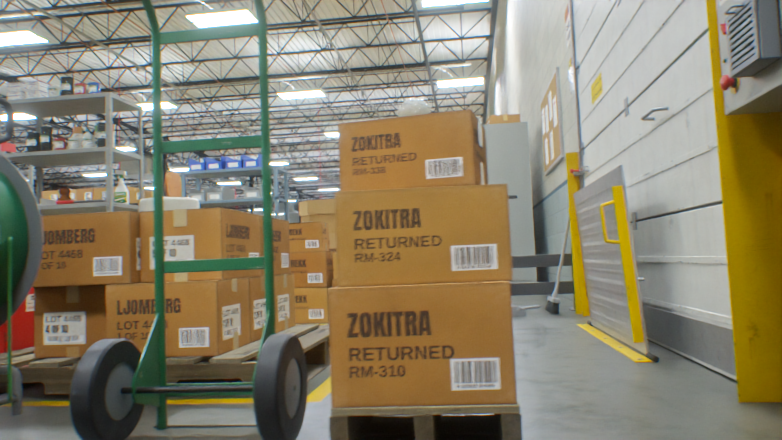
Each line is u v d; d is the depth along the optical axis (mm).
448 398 1216
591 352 2535
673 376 1990
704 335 2091
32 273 1753
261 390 1323
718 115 1673
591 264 3215
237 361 1972
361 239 1269
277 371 1337
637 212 2852
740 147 1661
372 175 1334
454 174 1283
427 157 1301
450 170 1286
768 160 1650
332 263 4457
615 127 3186
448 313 1227
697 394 1732
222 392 1582
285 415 1366
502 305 1218
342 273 1265
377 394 1229
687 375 1996
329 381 2146
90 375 1387
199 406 1844
